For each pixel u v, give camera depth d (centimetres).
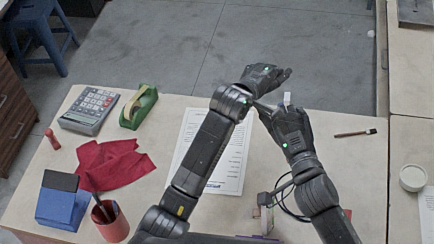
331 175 123.7
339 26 297.1
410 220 113.0
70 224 116.1
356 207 116.9
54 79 286.9
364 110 250.4
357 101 255.0
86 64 293.2
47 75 290.0
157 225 89.6
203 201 121.9
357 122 134.5
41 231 119.3
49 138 138.0
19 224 121.1
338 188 121.0
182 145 134.3
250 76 105.2
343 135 131.0
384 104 197.6
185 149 133.3
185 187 92.7
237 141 133.6
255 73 106.1
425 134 129.6
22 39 317.5
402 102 138.0
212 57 287.0
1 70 222.2
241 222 117.1
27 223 121.2
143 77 280.7
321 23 300.2
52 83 284.7
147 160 131.7
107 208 115.8
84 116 142.2
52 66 295.2
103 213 116.3
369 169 123.9
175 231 89.7
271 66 108.4
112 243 115.9
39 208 117.7
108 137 138.5
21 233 121.8
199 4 323.7
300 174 91.7
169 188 93.0
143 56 293.1
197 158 93.7
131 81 279.4
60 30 297.1
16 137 235.4
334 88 262.5
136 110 137.3
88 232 118.3
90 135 139.5
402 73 145.7
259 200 92.8
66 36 314.2
